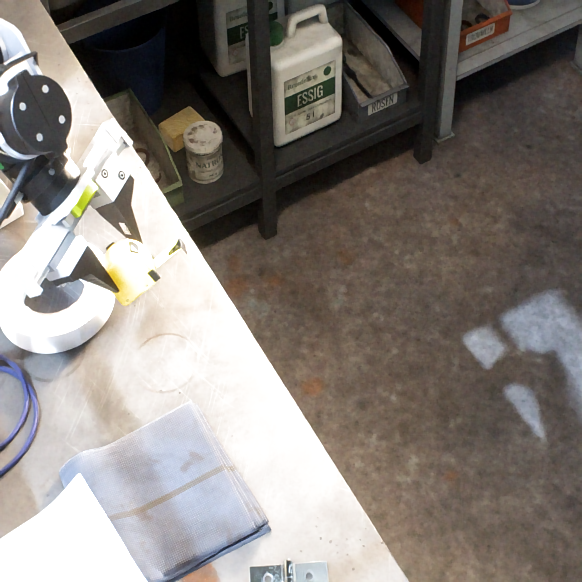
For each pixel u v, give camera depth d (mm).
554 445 2222
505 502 2144
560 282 2493
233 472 1097
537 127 2822
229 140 2570
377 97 2573
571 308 2445
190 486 1084
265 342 2406
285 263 2550
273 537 1055
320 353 2383
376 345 2393
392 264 2540
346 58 2743
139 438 1121
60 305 1244
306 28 2469
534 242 2572
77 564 1038
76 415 1149
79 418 1147
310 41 2439
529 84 2930
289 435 1127
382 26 3104
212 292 1251
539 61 2989
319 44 2434
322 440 2244
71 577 1031
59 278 1100
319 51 2434
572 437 2233
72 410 1154
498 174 2718
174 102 2660
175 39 2816
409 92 2662
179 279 1264
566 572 2048
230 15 2599
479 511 2133
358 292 2489
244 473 1100
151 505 1073
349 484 2178
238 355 1193
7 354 1202
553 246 2562
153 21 2613
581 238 2576
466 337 2401
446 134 2796
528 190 2680
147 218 1327
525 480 2173
